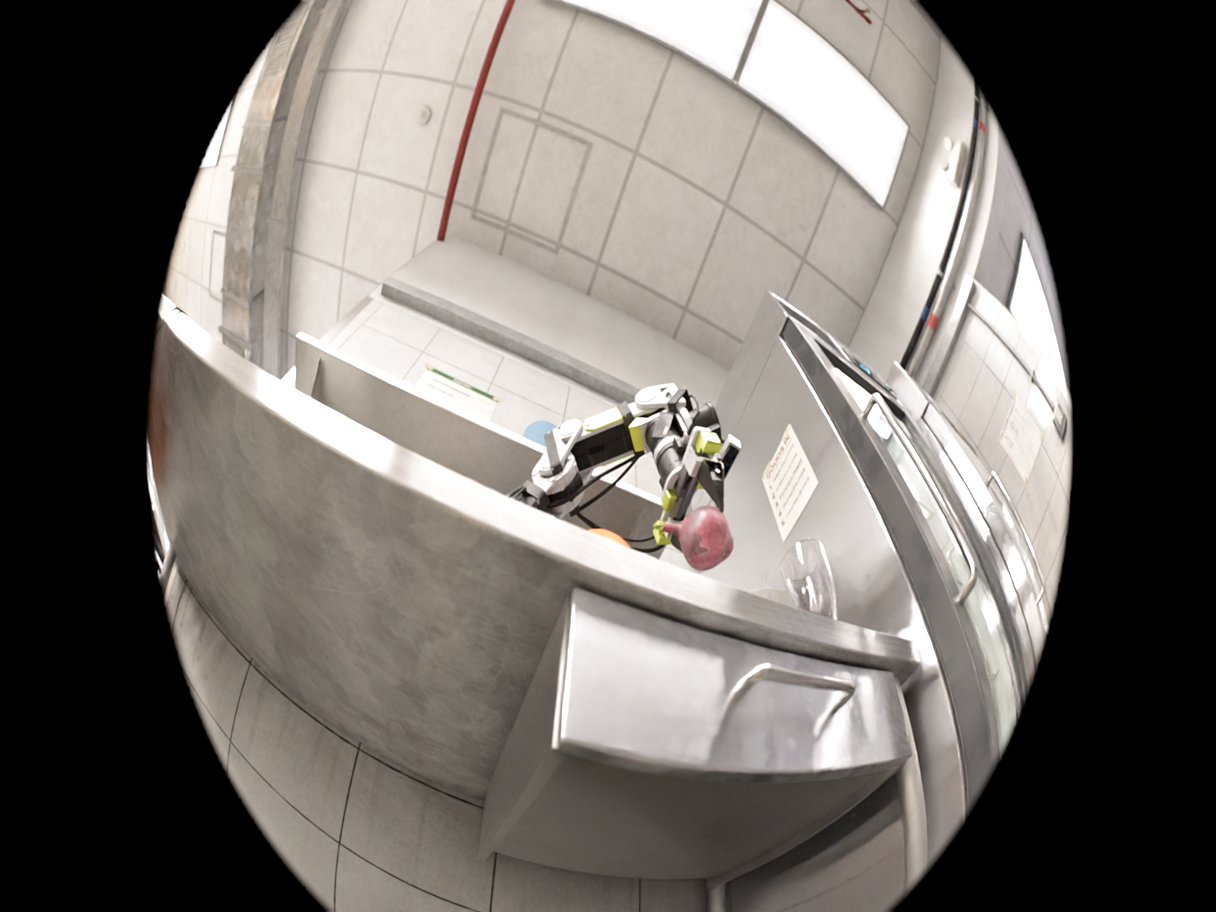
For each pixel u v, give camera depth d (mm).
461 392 1510
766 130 2171
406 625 425
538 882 596
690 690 343
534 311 2218
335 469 336
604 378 1912
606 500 1069
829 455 882
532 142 2273
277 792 424
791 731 344
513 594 389
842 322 2672
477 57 2010
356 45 1828
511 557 368
